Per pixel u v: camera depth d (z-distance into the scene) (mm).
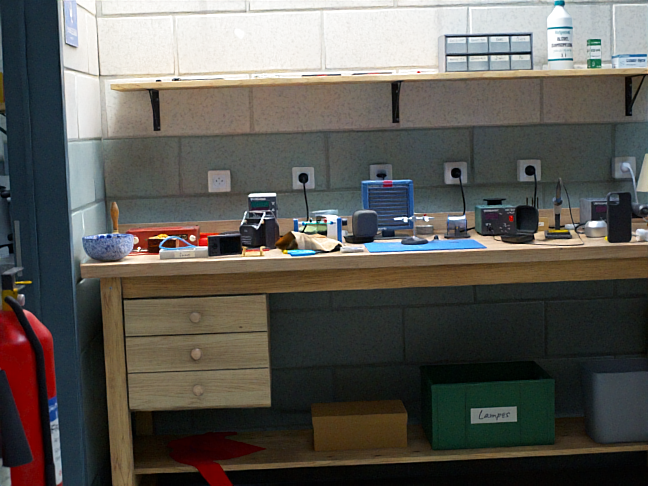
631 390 3658
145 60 3935
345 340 4069
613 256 3363
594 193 4046
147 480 4010
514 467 4145
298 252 3340
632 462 4160
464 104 3994
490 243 3516
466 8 3961
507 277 3407
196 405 3392
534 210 3534
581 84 4003
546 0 3966
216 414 4078
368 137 3993
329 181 4006
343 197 4013
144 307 3354
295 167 3971
